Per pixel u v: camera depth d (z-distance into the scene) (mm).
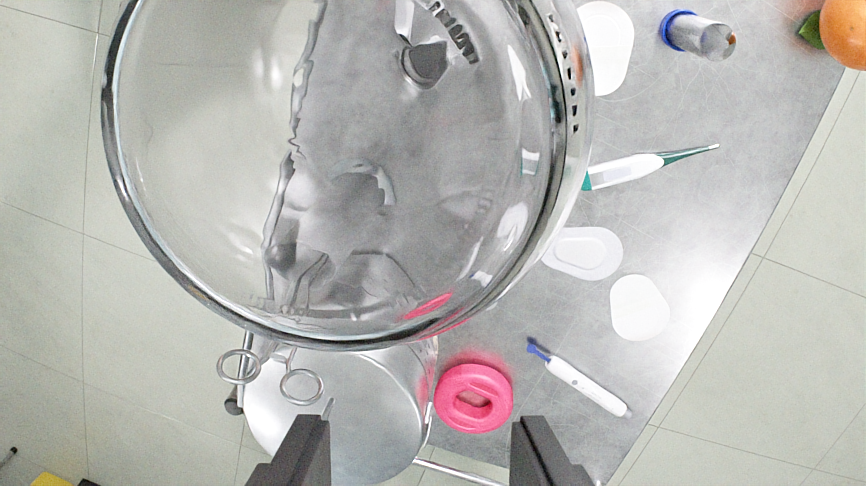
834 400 1619
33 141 1541
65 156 1550
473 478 655
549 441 119
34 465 2155
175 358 1801
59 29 1399
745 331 1553
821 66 476
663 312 591
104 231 1637
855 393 1602
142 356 1816
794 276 1471
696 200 541
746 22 471
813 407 1636
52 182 1589
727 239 553
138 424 1952
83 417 1981
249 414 524
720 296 579
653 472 1792
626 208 552
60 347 1851
